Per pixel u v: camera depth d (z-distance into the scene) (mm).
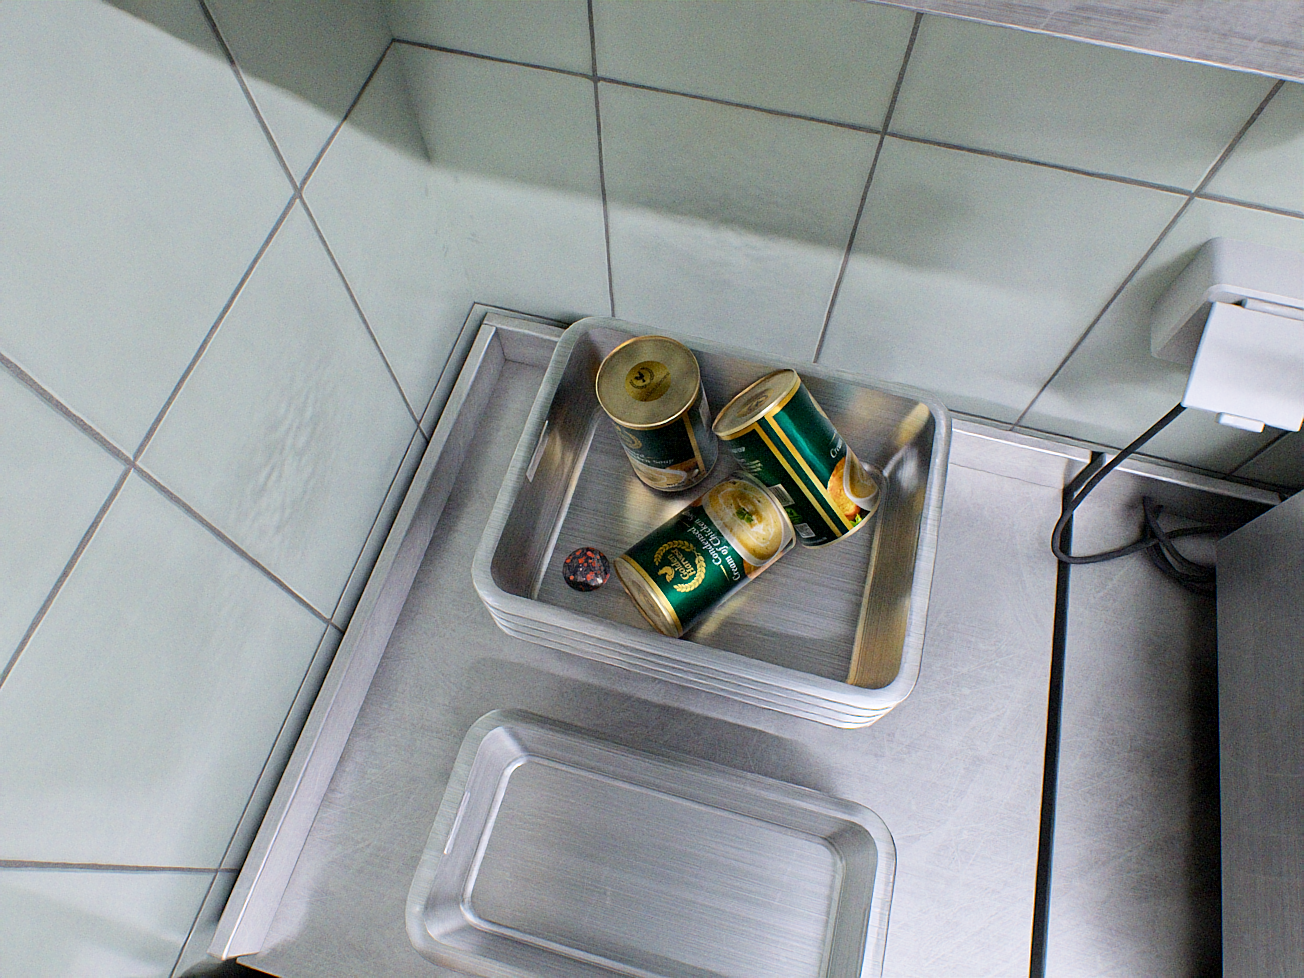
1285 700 626
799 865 642
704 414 660
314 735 662
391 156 627
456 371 857
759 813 642
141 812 519
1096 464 786
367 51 563
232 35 438
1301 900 561
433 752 714
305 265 553
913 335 724
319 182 546
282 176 507
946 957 649
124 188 394
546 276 788
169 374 453
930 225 610
